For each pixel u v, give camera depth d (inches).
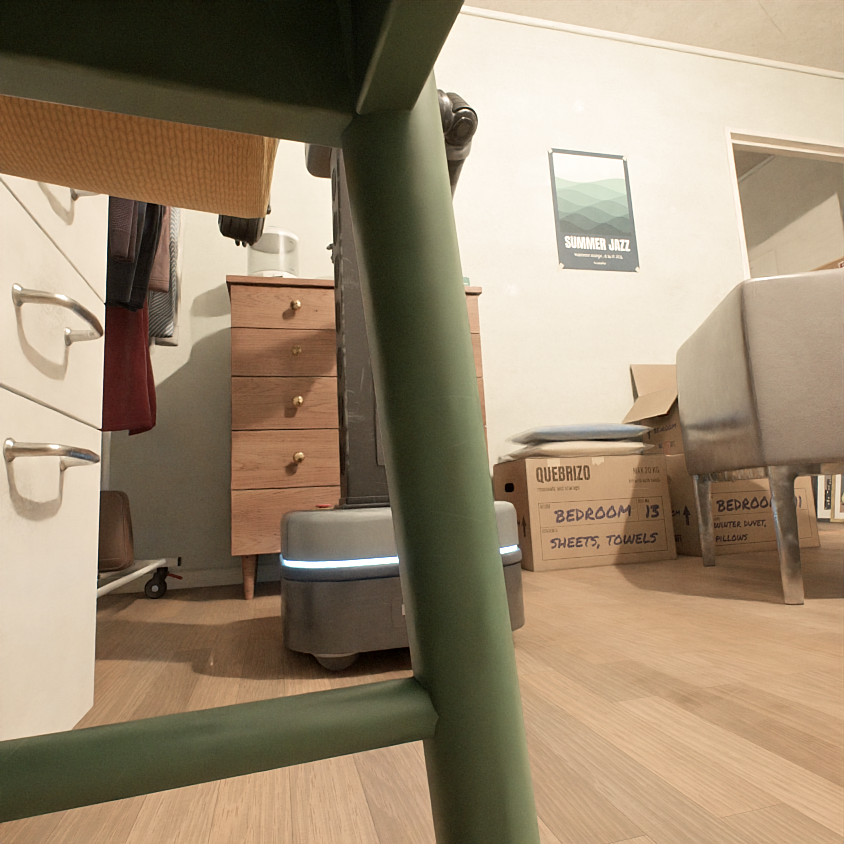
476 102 102.15
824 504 137.30
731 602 49.86
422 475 6.51
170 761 5.44
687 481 84.83
